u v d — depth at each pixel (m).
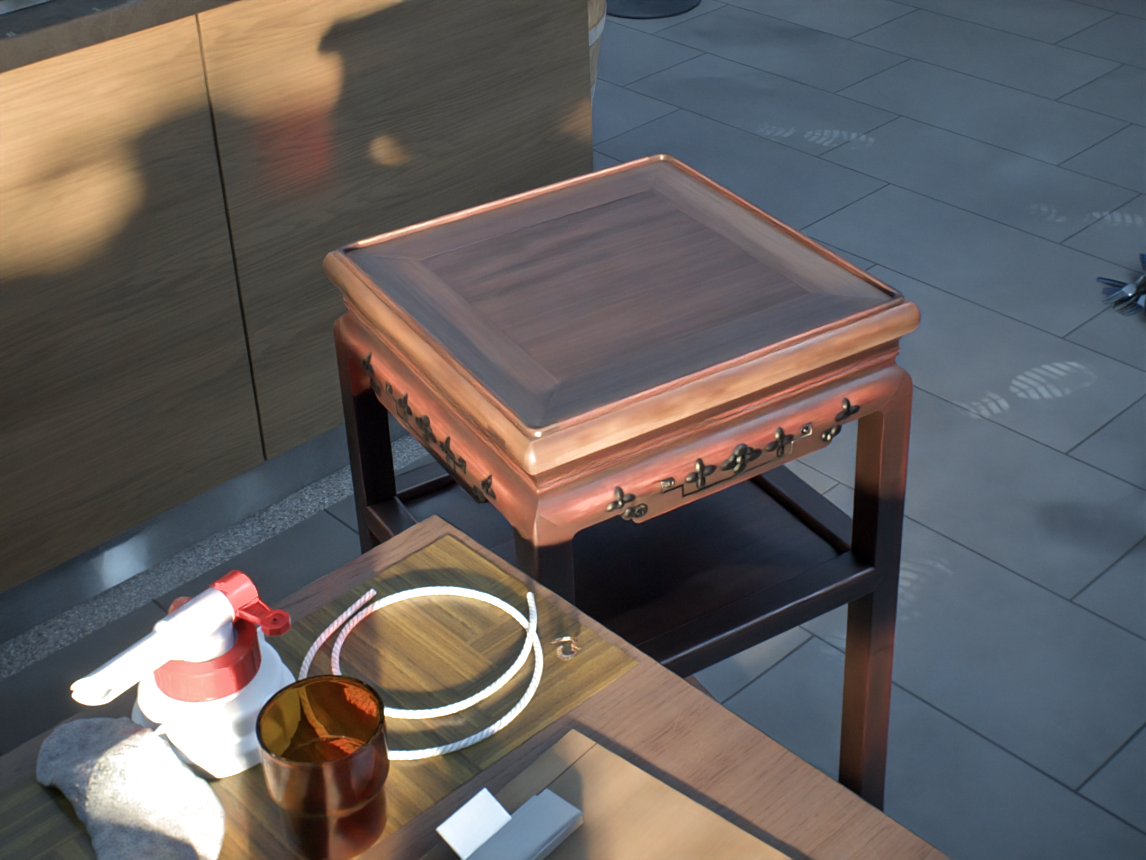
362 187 2.467
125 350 2.274
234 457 2.473
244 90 2.264
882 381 1.484
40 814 1.093
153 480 2.383
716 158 3.668
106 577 2.435
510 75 2.596
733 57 4.192
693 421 1.389
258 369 2.447
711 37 4.321
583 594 1.581
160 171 2.216
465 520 1.690
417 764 1.118
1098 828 1.975
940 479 2.596
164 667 1.103
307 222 2.417
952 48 4.183
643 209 1.641
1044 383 2.822
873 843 1.043
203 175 2.265
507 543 1.654
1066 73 4.010
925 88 3.965
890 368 1.491
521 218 1.635
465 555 1.312
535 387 1.364
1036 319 3.008
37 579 2.352
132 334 2.273
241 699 1.121
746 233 1.587
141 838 1.059
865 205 3.437
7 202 2.078
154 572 2.475
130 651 1.077
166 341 2.317
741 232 1.589
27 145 2.070
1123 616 2.300
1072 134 3.701
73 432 2.261
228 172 2.292
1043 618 2.303
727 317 1.450
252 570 2.469
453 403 1.434
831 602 1.567
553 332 1.440
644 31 4.380
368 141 2.445
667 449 1.389
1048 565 2.403
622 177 1.707
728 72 4.105
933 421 2.736
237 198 2.317
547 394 1.354
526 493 1.349
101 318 2.230
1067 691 2.177
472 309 1.481
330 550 2.503
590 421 1.318
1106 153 3.607
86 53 2.083
